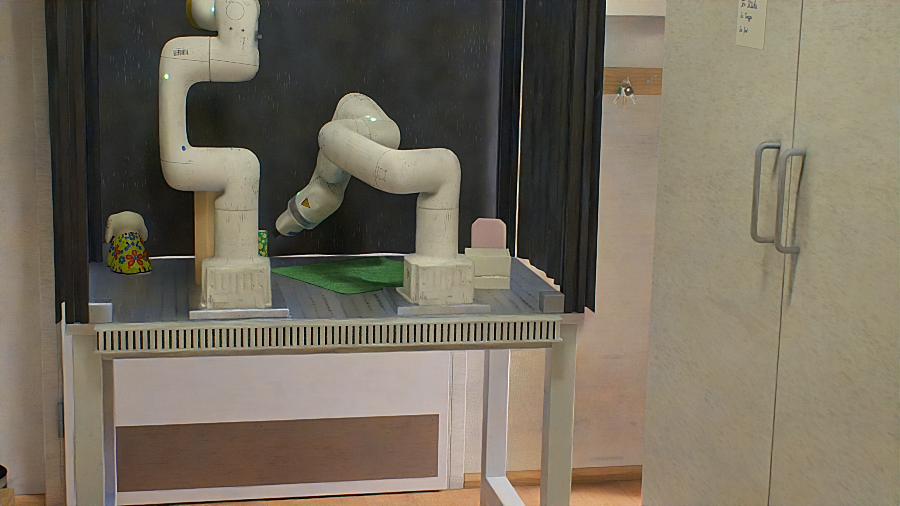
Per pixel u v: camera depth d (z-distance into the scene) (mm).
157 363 3622
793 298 2057
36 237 3534
